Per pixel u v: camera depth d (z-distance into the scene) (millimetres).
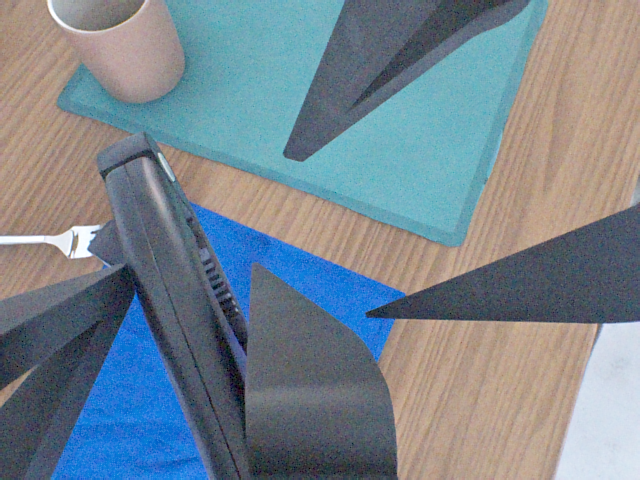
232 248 433
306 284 420
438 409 385
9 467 103
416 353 399
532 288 105
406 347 401
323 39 497
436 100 469
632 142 448
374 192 442
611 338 533
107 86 458
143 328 414
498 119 460
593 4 497
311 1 513
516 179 442
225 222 441
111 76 438
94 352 127
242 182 454
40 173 466
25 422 110
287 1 514
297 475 71
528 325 402
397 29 117
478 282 113
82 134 477
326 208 442
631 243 93
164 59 446
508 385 388
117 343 411
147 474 379
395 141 458
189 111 478
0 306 107
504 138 455
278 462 70
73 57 506
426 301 122
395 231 432
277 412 71
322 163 453
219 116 475
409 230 430
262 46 498
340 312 411
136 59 425
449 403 386
